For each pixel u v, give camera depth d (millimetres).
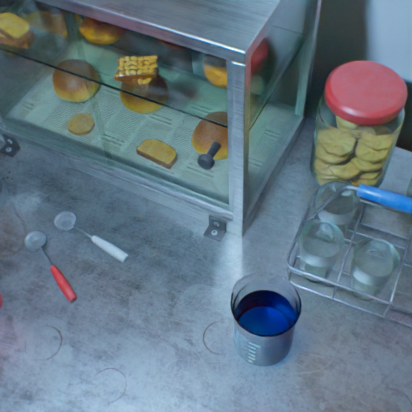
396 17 937
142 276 871
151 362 797
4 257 899
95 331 825
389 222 908
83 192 962
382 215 916
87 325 831
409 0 906
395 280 852
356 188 740
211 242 900
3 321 839
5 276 880
